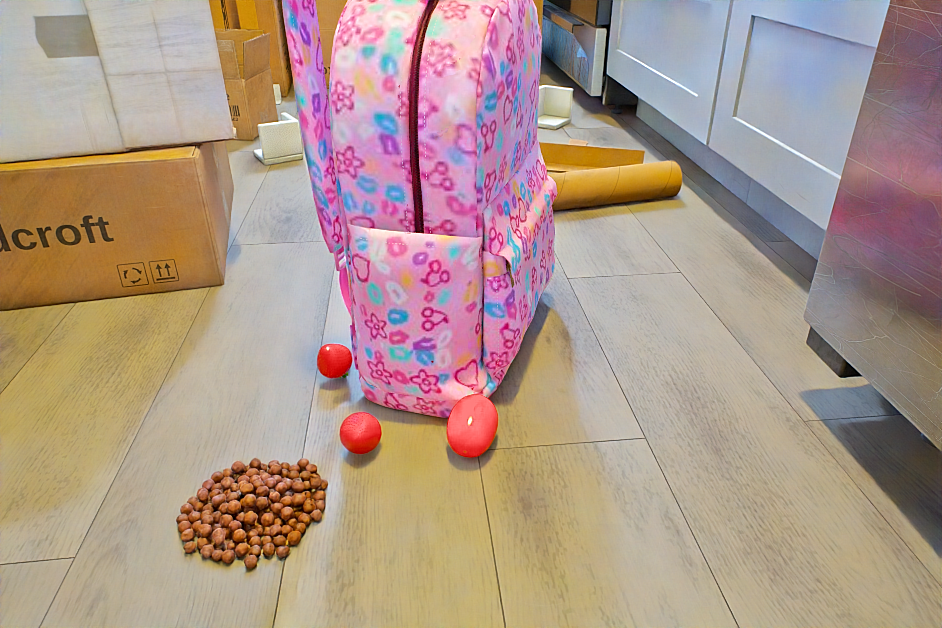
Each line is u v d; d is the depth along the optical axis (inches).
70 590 22.46
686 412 30.25
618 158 58.58
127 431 29.35
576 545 23.87
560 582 22.55
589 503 25.57
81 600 22.12
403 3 25.17
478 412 27.21
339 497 25.91
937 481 26.56
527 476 26.82
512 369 33.20
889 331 24.34
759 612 21.58
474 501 25.69
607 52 72.66
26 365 33.75
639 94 62.99
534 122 34.01
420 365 28.47
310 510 24.73
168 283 39.99
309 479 26.46
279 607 21.81
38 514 25.32
